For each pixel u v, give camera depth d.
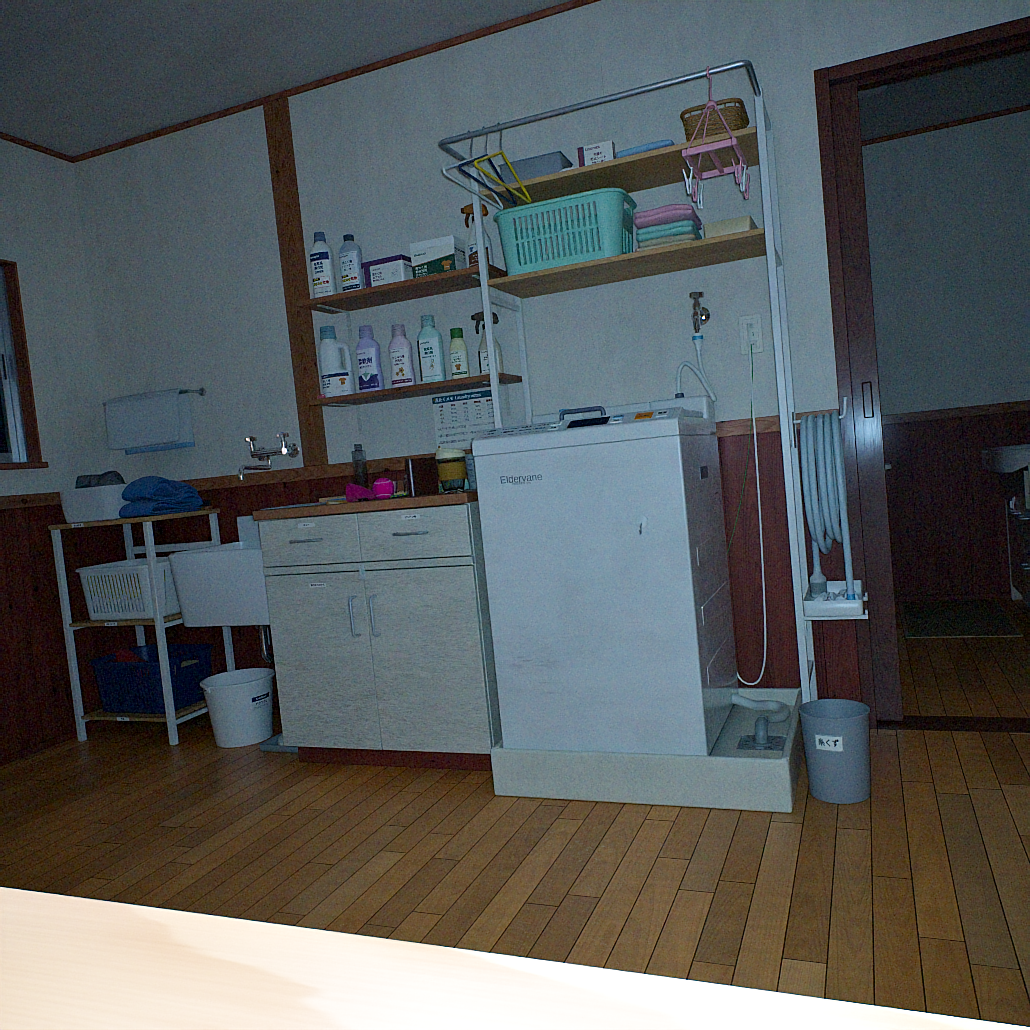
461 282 2.929
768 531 2.730
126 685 3.520
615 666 2.272
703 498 2.406
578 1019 0.141
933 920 1.600
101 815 2.569
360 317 3.221
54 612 3.433
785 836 1.996
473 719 2.554
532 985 0.151
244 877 2.060
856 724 2.119
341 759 2.817
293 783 2.682
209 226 3.441
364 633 2.670
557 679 2.338
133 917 0.190
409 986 0.154
